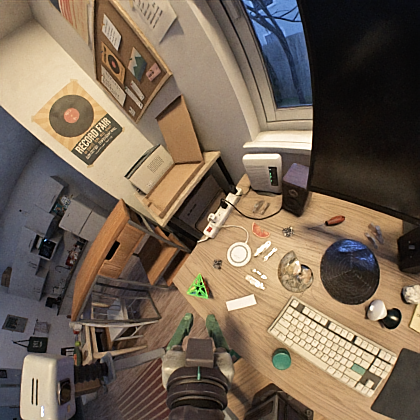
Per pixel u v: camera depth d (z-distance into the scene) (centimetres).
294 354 17.1
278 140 36.9
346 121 8.0
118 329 78.7
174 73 29.6
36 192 104.8
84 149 63.0
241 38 16.3
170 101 44.6
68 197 142.6
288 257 31.7
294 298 24.9
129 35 15.2
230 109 35.9
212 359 7.8
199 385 5.3
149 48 20.1
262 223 44.3
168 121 54.5
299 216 37.7
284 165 44.0
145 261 108.1
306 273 26.9
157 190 72.2
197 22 11.5
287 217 40.1
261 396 15.7
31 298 86.6
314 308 21.6
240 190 54.9
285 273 29.7
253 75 26.3
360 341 9.1
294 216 38.7
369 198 12.1
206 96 35.1
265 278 33.3
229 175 72.9
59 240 141.9
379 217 19.9
